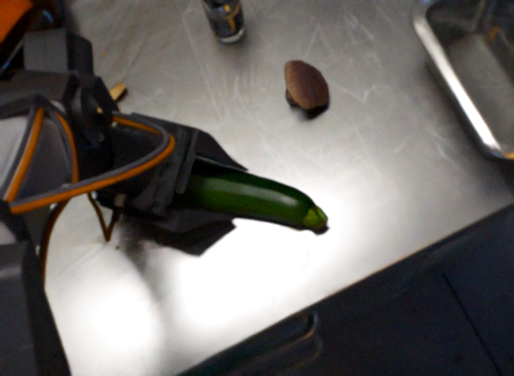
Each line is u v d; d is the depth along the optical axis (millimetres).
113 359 865
